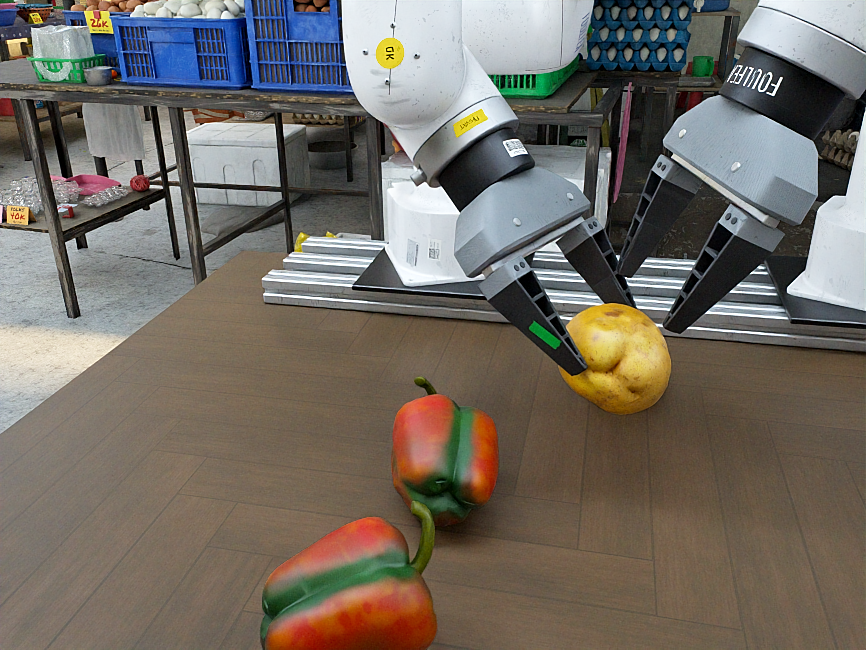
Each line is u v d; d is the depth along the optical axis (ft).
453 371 2.416
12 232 11.931
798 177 1.452
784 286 2.684
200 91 7.462
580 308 2.642
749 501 1.829
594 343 1.680
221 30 7.342
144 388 2.346
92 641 1.482
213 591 1.590
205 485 1.909
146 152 16.805
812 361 2.447
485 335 2.643
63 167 10.762
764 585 1.588
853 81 1.457
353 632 1.271
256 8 7.134
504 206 1.687
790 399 2.242
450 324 2.726
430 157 1.755
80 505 1.848
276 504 1.838
